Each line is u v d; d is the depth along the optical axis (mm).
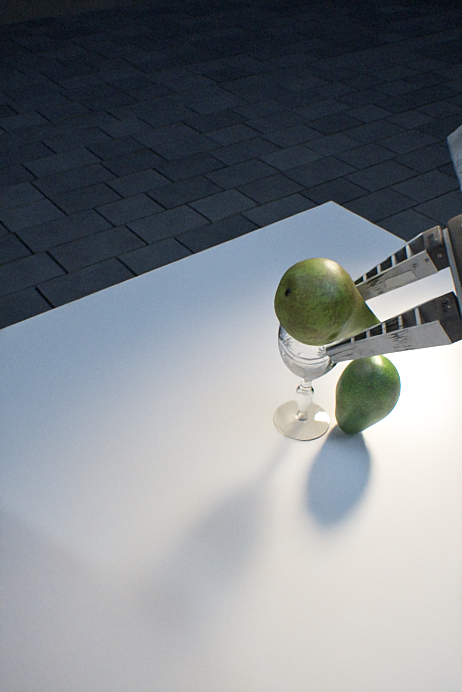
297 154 3266
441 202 2902
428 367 788
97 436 694
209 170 3111
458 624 542
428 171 3162
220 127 3515
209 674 508
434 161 3232
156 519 616
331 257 973
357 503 634
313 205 2864
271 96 3899
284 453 681
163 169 3111
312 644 527
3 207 2798
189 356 796
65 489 640
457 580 573
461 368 788
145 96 3864
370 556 590
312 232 1028
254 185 3001
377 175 3101
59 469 659
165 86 4012
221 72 4216
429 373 780
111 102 3779
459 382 768
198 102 3795
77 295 2316
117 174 3066
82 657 516
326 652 523
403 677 509
